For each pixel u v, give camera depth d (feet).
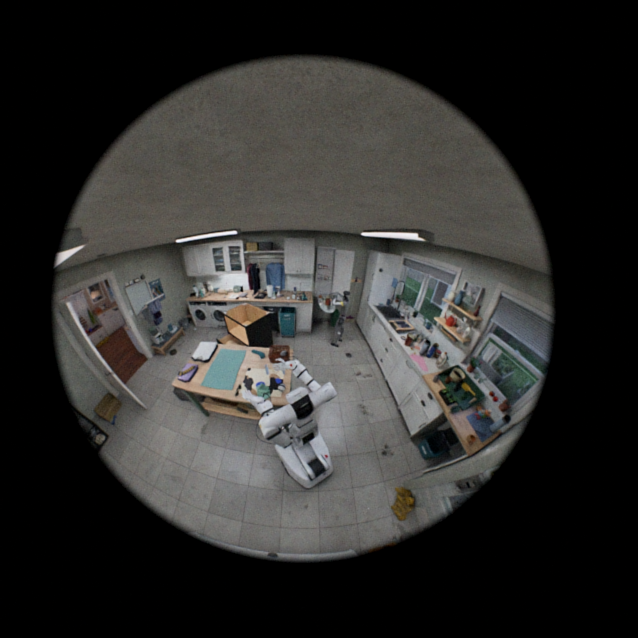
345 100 0.228
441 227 1.848
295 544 1.502
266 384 4.606
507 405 1.880
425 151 0.375
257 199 1.621
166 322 9.853
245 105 0.242
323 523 2.127
